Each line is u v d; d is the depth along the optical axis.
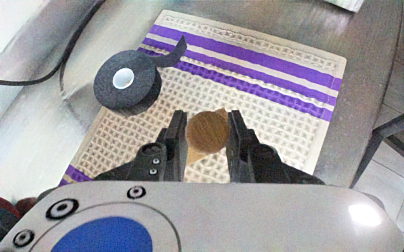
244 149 0.095
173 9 0.318
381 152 0.884
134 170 0.077
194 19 0.299
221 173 0.224
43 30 0.318
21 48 0.301
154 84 0.251
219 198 0.052
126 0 0.347
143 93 0.245
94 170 0.254
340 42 0.249
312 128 0.221
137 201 0.052
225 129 0.107
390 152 0.875
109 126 0.269
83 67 0.316
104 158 0.256
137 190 0.055
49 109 0.303
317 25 0.263
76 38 0.341
